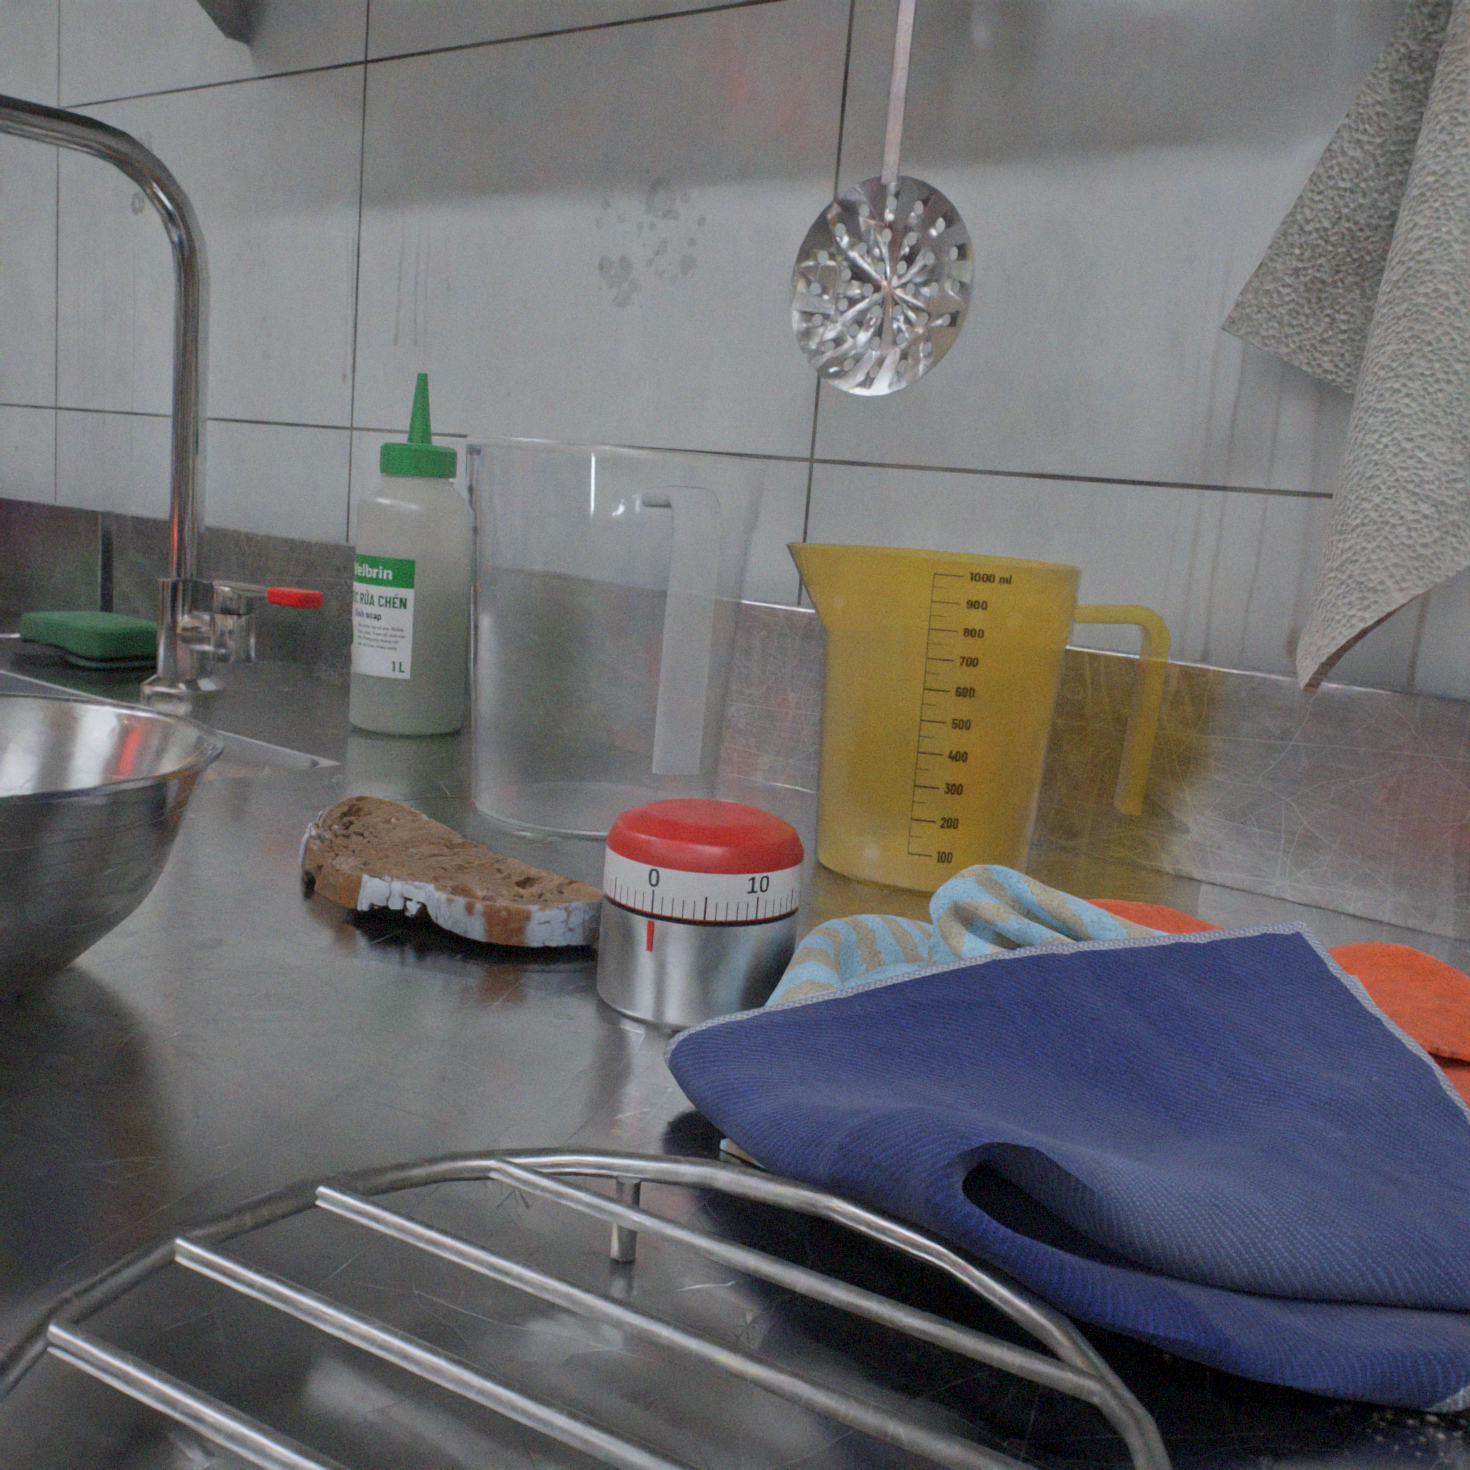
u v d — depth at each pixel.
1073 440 0.740
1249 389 0.687
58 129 0.825
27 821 0.384
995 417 0.764
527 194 0.947
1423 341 0.529
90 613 1.083
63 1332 0.239
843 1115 0.317
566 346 0.937
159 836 0.433
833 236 0.738
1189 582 0.711
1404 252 0.538
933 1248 0.290
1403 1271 0.310
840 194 0.729
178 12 1.150
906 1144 0.289
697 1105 0.371
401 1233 0.282
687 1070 0.382
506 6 0.944
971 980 0.403
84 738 0.513
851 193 0.726
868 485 0.813
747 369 0.855
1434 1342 0.288
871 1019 0.390
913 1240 0.293
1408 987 0.498
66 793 0.386
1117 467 0.727
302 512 1.108
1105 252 0.723
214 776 0.862
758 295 0.846
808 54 0.814
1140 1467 0.230
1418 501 0.526
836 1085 0.353
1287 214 0.623
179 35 1.151
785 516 0.848
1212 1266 0.300
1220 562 0.701
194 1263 0.266
